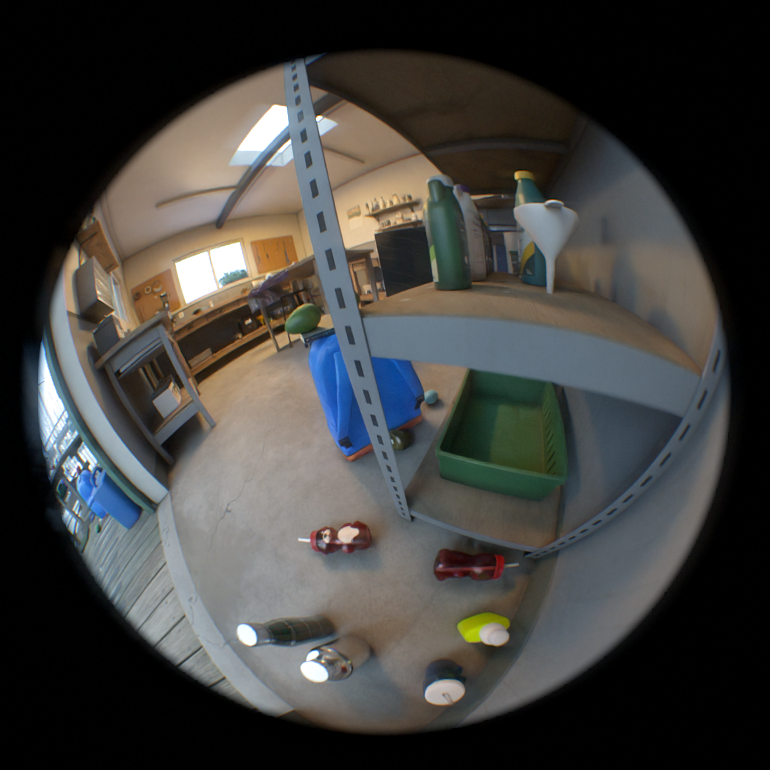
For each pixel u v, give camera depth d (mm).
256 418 1017
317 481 620
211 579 268
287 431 874
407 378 594
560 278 480
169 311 1539
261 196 1672
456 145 195
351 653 124
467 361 141
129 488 317
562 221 103
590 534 138
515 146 129
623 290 132
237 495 581
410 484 460
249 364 2010
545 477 270
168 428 739
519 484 325
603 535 106
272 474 664
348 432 572
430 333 144
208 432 986
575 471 284
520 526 296
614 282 154
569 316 102
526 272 263
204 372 2413
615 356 68
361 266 2635
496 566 262
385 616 249
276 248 2894
